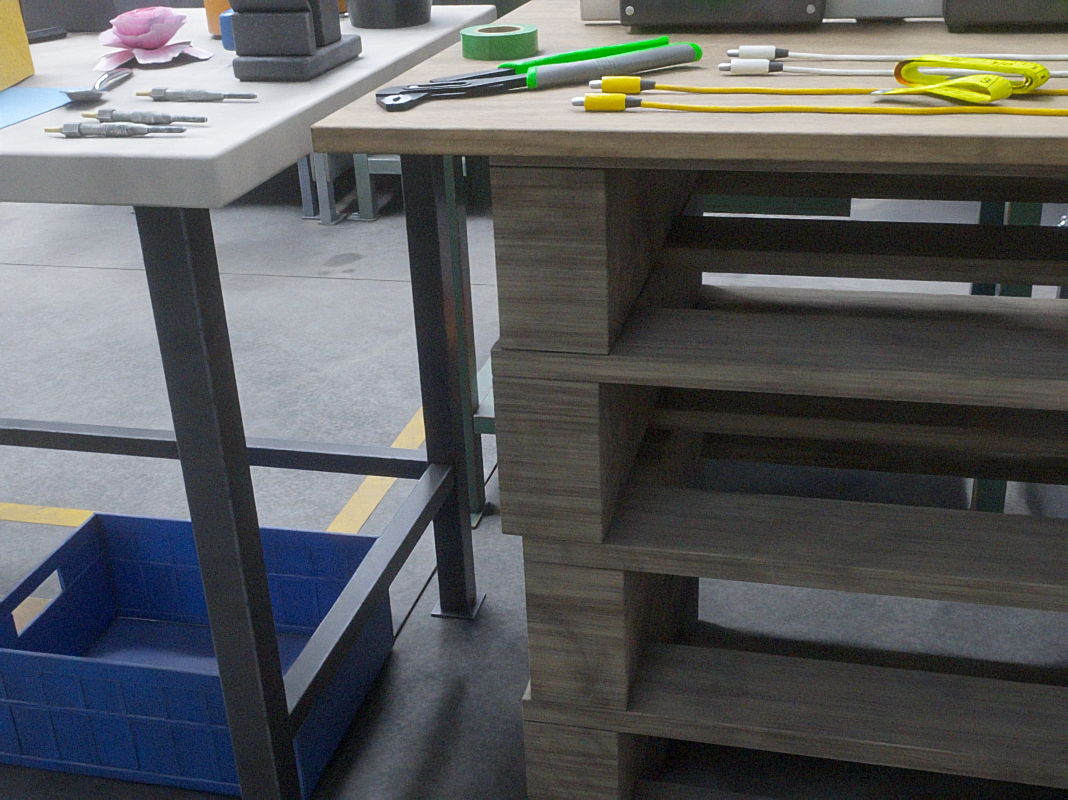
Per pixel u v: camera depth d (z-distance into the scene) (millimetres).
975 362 857
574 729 1046
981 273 1052
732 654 1089
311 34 1053
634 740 1133
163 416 2330
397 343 2605
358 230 3338
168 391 990
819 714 1012
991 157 719
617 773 1056
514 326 904
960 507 1908
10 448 2236
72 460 2182
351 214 3477
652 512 1004
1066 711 1003
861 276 1078
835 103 805
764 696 1036
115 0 1359
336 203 3584
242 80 1074
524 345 909
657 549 954
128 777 1426
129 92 1052
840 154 739
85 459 2184
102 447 1743
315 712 1392
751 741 1007
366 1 1296
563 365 908
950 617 1654
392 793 1401
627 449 1045
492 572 1801
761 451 1441
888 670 1059
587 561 973
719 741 1015
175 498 2042
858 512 990
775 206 1671
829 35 1037
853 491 1966
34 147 881
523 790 1396
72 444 1754
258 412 2328
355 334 2661
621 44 946
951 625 1638
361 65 1120
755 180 1313
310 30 1050
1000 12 1001
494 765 1435
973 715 1003
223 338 991
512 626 1679
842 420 1138
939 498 1935
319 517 1965
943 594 911
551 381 916
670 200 1135
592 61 896
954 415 1137
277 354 2579
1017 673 1296
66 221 3538
